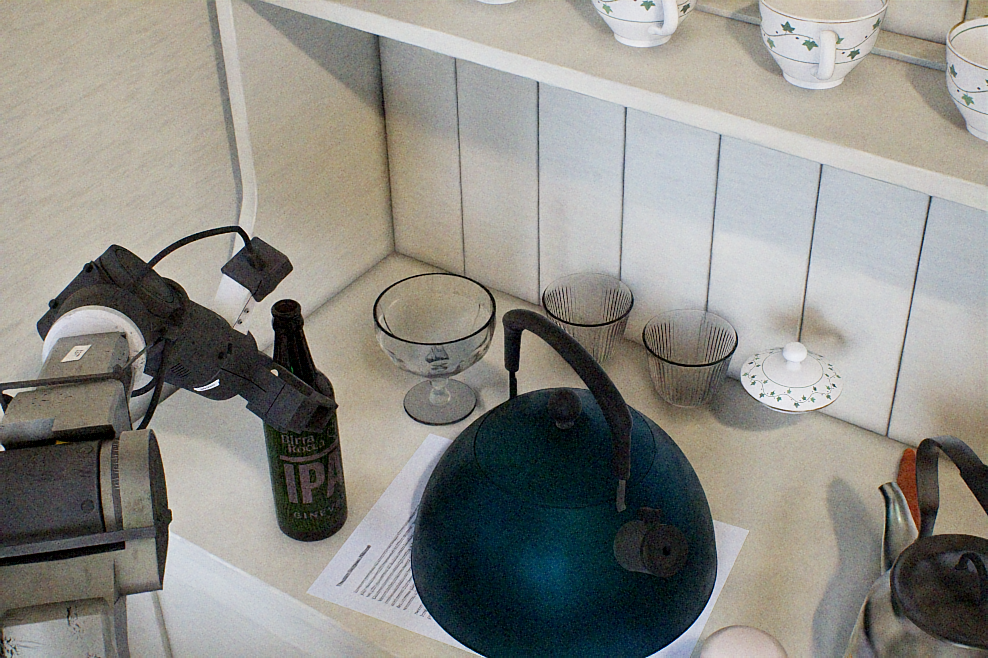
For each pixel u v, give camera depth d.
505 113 1.325
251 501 1.214
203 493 1.224
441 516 1.081
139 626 1.345
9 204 1.145
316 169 1.359
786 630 1.088
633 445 1.069
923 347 1.190
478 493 1.058
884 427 1.257
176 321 0.938
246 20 1.211
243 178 1.298
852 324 1.220
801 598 1.113
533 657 1.052
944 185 0.897
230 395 1.012
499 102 1.322
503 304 1.437
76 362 0.773
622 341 1.383
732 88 0.993
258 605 1.187
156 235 1.299
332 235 1.416
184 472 1.245
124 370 0.745
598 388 0.993
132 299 0.866
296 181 1.340
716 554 1.147
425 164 1.421
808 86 0.990
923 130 0.940
